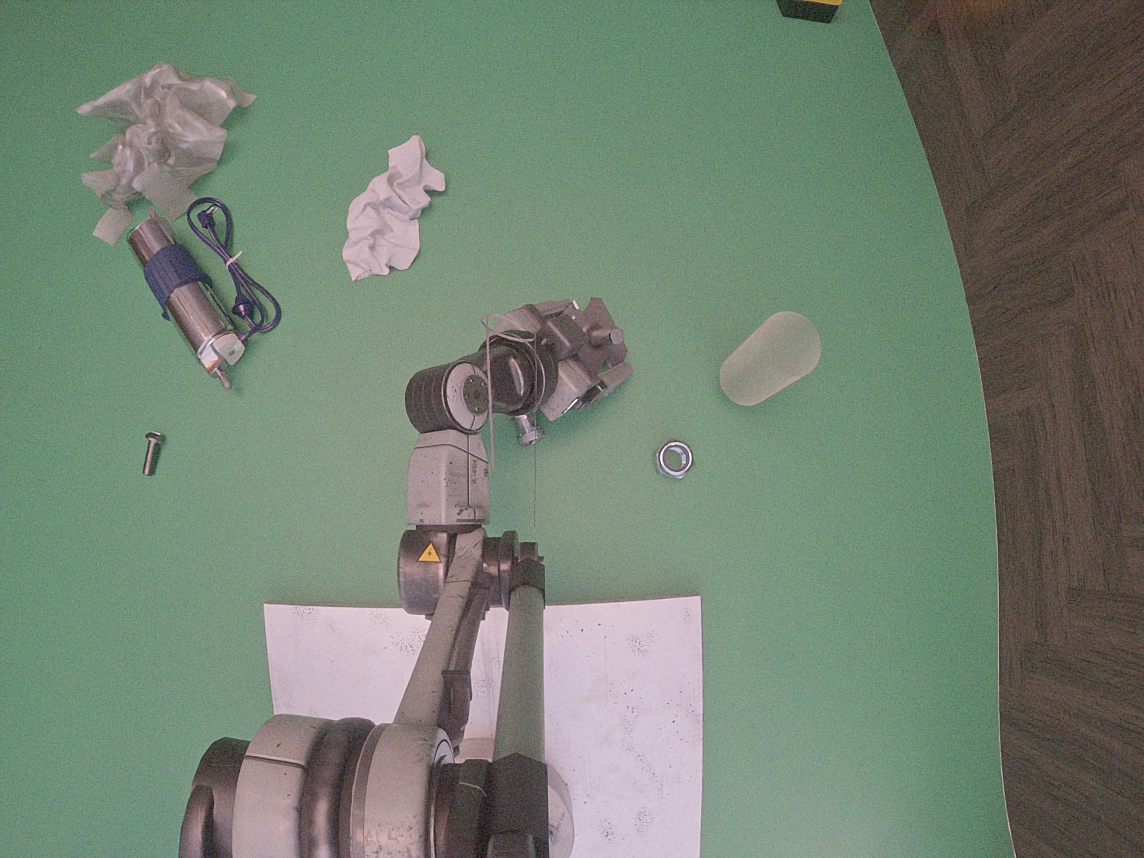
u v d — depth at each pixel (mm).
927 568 491
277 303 521
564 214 542
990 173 466
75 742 447
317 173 548
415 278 529
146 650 466
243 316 505
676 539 494
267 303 524
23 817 436
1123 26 344
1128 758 354
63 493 489
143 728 452
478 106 562
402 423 507
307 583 483
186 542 486
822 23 599
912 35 542
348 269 528
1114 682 358
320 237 536
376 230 518
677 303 529
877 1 593
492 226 539
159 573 480
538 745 155
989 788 452
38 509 486
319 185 546
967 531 497
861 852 442
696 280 533
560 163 551
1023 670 440
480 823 116
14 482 490
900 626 482
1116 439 355
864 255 542
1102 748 369
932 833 445
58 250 535
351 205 510
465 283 529
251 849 112
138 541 484
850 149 564
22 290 526
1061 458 409
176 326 474
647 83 571
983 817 448
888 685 472
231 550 486
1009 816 446
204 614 475
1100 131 354
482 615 281
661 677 457
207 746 452
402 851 114
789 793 455
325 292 526
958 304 536
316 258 532
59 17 591
